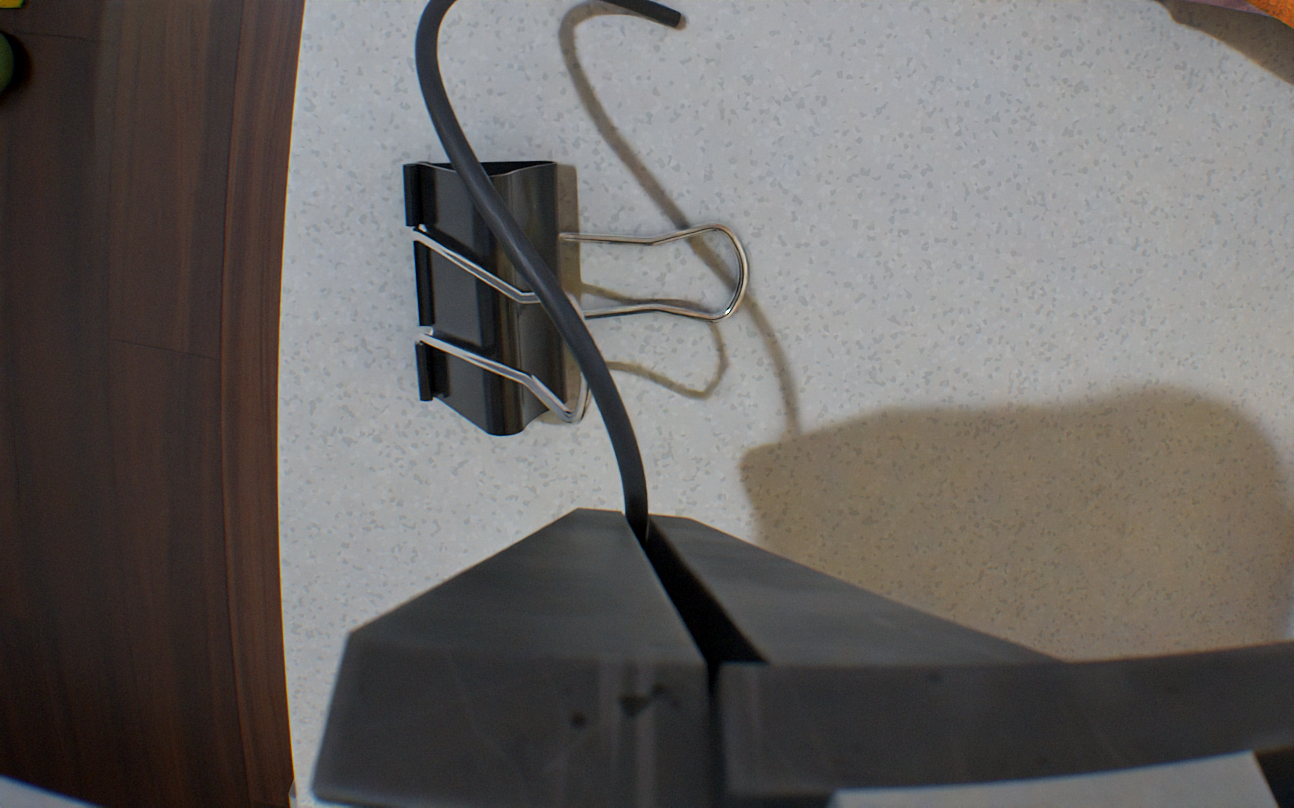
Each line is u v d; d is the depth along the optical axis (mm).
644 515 130
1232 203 228
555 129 203
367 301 202
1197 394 233
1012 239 220
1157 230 225
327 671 210
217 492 1090
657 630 55
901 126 213
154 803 1126
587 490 214
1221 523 240
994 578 231
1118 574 237
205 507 1090
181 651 1107
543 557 82
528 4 199
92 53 1006
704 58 205
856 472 222
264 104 1047
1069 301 224
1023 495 229
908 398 221
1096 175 221
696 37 205
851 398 219
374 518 207
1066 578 235
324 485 205
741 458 218
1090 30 217
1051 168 219
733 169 209
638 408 213
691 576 83
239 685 1124
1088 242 223
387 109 197
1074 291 224
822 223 213
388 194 200
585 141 204
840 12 208
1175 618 242
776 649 53
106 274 1039
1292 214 231
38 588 1067
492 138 201
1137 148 222
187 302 1059
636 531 130
